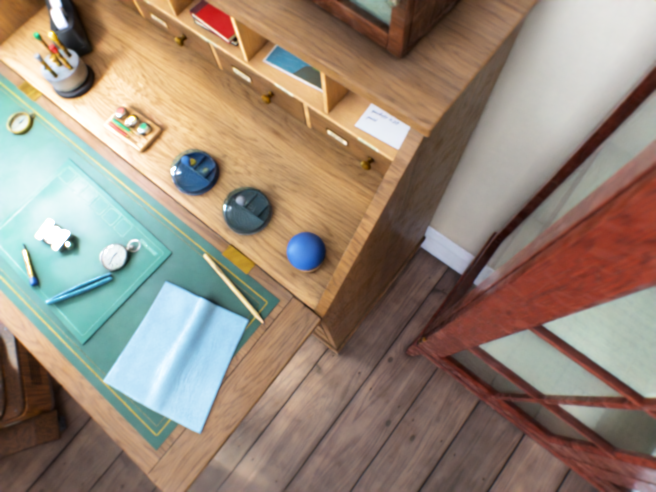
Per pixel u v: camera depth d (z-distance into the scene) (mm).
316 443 1357
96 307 755
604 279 301
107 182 834
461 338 690
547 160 806
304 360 1439
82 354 733
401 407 1371
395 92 497
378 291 1289
